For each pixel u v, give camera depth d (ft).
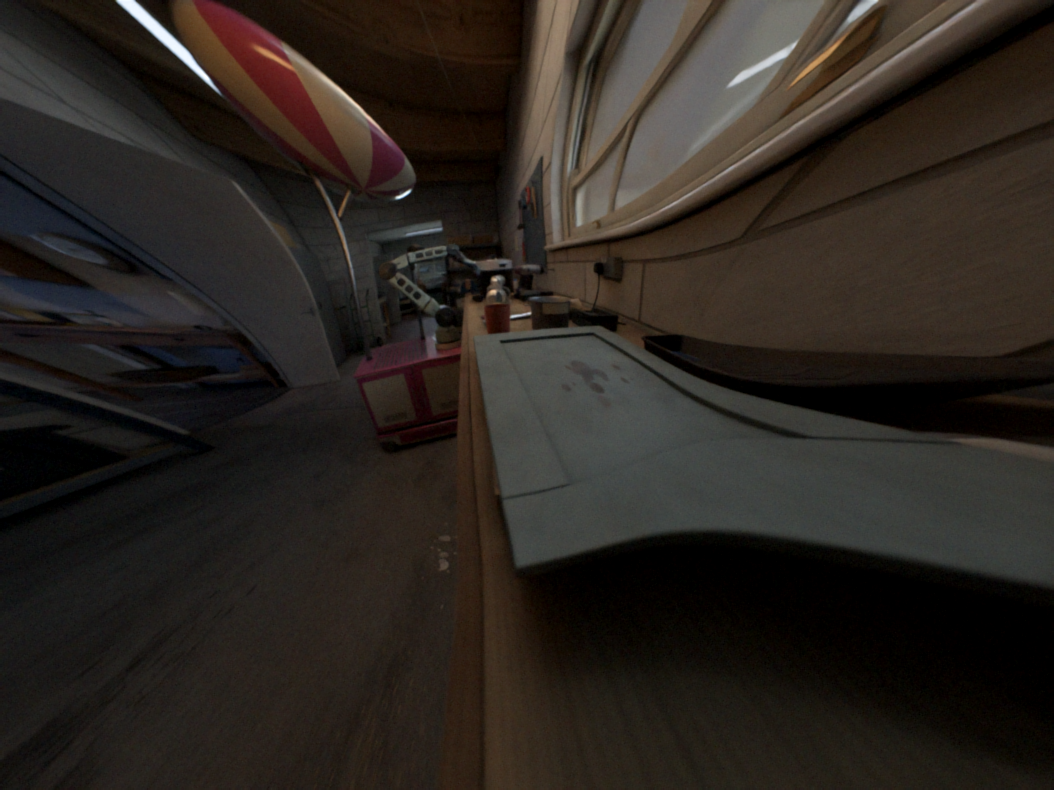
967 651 0.441
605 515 0.406
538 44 4.112
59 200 5.889
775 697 0.365
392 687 1.934
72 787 2.199
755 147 1.536
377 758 1.814
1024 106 1.005
